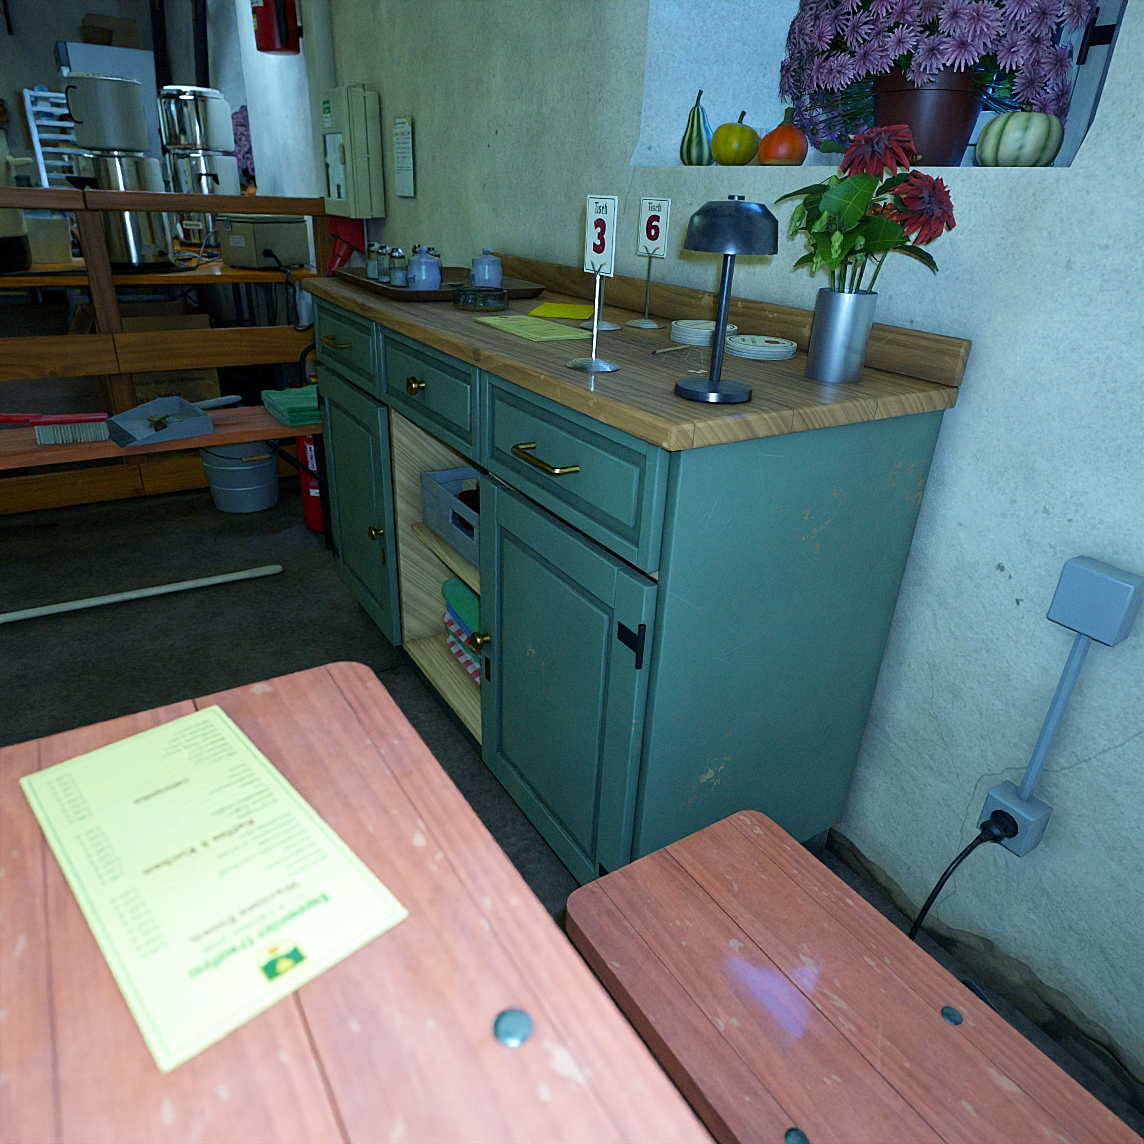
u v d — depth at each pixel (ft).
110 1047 0.971
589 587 3.337
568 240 5.769
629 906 2.370
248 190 13.816
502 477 3.850
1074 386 3.069
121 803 1.337
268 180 12.479
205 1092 0.928
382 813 1.356
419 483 5.516
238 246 9.841
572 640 3.576
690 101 4.940
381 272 6.016
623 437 2.926
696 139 4.709
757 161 4.772
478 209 6.831
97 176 8.946
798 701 3.789
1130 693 3.105
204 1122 0.899
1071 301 3.015
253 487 8.991
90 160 8.878
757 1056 1.970
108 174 8.949
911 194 2.910
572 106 5.422
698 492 2.871
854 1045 2.008
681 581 3.010
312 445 8.225
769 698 3.645
